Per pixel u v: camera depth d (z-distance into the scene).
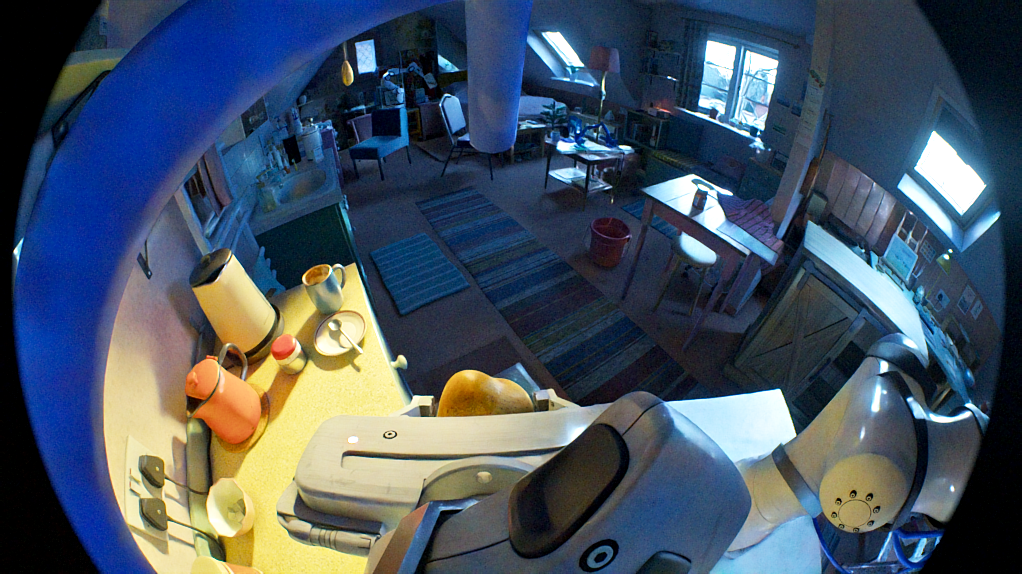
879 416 0.098
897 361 0.114
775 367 1.182
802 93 1.505
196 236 0.526
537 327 1.784
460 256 2.283
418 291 2.003
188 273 0.518
